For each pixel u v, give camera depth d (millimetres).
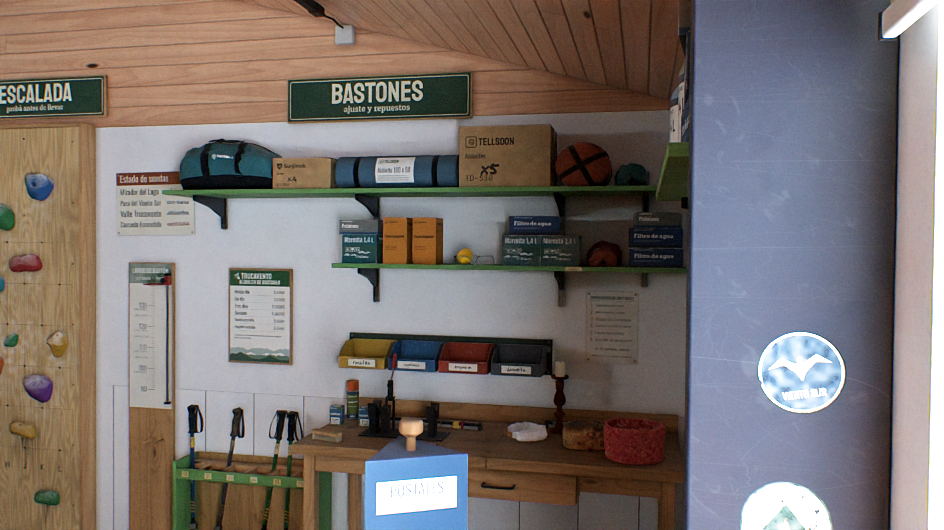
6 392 3635
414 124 3249
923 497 667
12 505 3639
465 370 3027
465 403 3207
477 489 2666
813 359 765
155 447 3535
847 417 759
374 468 1163
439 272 3236
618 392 3077
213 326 3481
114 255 3592
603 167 2775
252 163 3148
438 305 3240
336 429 3016
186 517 3414
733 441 784
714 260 785
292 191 3056
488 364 3030
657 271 2771
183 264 3510
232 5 3431
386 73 3273
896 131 746
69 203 3537
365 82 3276
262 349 3412
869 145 750
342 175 3027
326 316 3356
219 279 3470
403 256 2997
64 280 3551
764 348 776
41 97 3645
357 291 3321
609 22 2163
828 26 757
